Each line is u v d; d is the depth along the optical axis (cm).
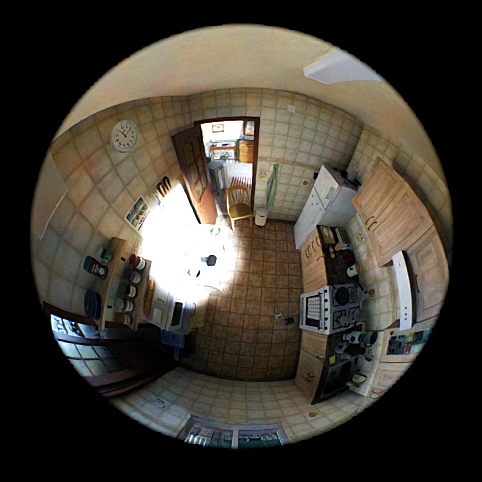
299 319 164.1
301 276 207.2
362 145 84.2
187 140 101.9
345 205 121.6
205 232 171.2
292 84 43.0
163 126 74.6
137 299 62.6
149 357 85.9
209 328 159.9
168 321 74.8
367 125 55.6
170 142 96.1
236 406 41.3
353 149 104.7
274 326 161.3
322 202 141.3
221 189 320.5
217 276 210.9
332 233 147.4
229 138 388.5
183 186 149.3
